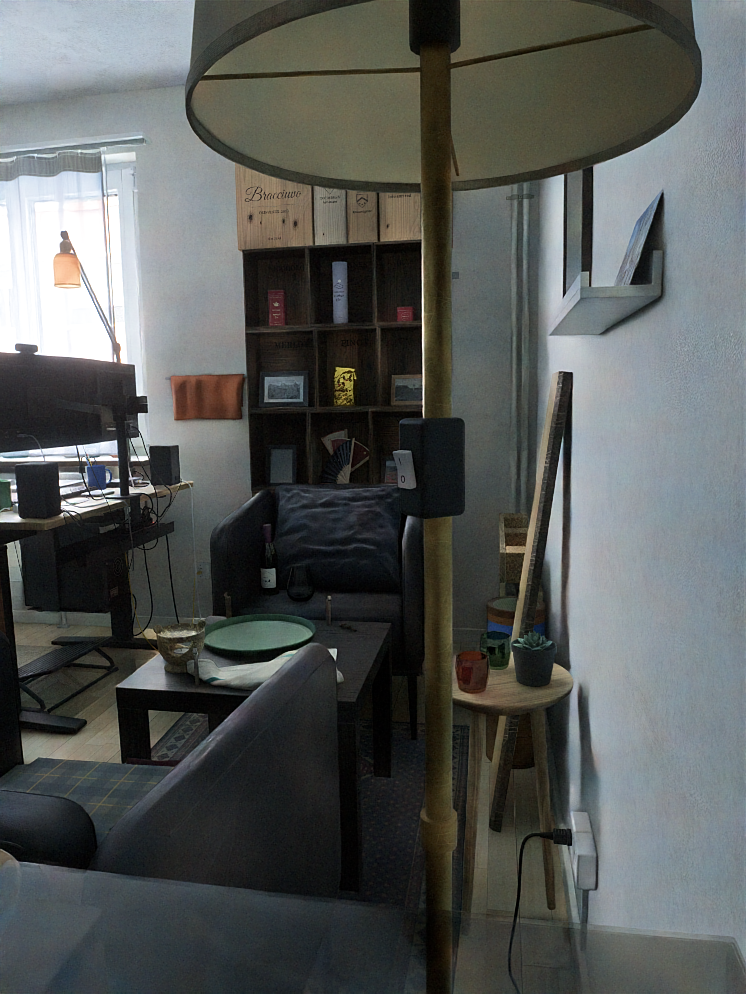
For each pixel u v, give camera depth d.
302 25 0.585
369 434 3.007
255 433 3.166
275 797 0.860
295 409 3.048
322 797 1.083
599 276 1.225
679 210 0.688
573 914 1.427
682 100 0.470
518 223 2.980
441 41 0.472
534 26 0.588
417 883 1.615
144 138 3.139
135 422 3.136
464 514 3.186
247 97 0.557
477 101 0.624
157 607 3.514
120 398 2.627
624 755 0.960
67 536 2.951
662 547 0.756
